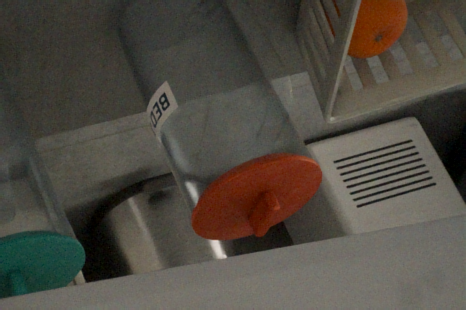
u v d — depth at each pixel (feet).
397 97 3.273
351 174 9.886
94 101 3.236
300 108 9.599
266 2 3.172
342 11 2.929
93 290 0.335
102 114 3.300
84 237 9.946
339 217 9.691
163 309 0.316
